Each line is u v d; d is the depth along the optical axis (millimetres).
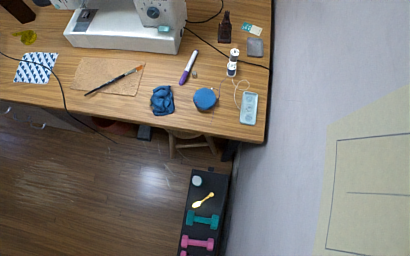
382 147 170
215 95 640
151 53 680
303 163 355
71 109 628
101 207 1252
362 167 194
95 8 640
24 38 695
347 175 218
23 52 694
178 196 1279
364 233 169
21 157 1328
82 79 652
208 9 735
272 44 754
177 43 646
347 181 215
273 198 483
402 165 144
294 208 354
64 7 536
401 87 155
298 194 350
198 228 962
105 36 611
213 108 629
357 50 228
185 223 968
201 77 656
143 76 657
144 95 639
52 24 729
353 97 231
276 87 625
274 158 537
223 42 686
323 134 299
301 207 327
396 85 162
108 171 1314
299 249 296
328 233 226
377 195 165
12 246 1164
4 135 1372
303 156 361
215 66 667
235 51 632
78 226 1214
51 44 701
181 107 629
